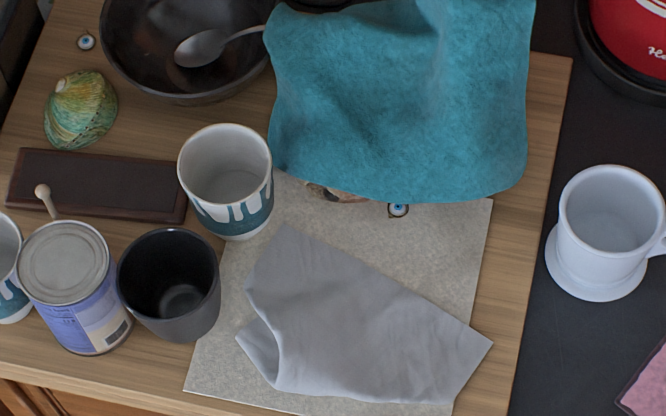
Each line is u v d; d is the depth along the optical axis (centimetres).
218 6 113.8
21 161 109.2
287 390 98.3
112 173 108.0
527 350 102.6
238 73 111.8
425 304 101.9
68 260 93.6
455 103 98.5
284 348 97.3
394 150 102.4
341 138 102.2
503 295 102.7
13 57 113.2
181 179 97.1
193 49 113.3
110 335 99.8
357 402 98.8
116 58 106.9
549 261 105.4
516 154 102.3
